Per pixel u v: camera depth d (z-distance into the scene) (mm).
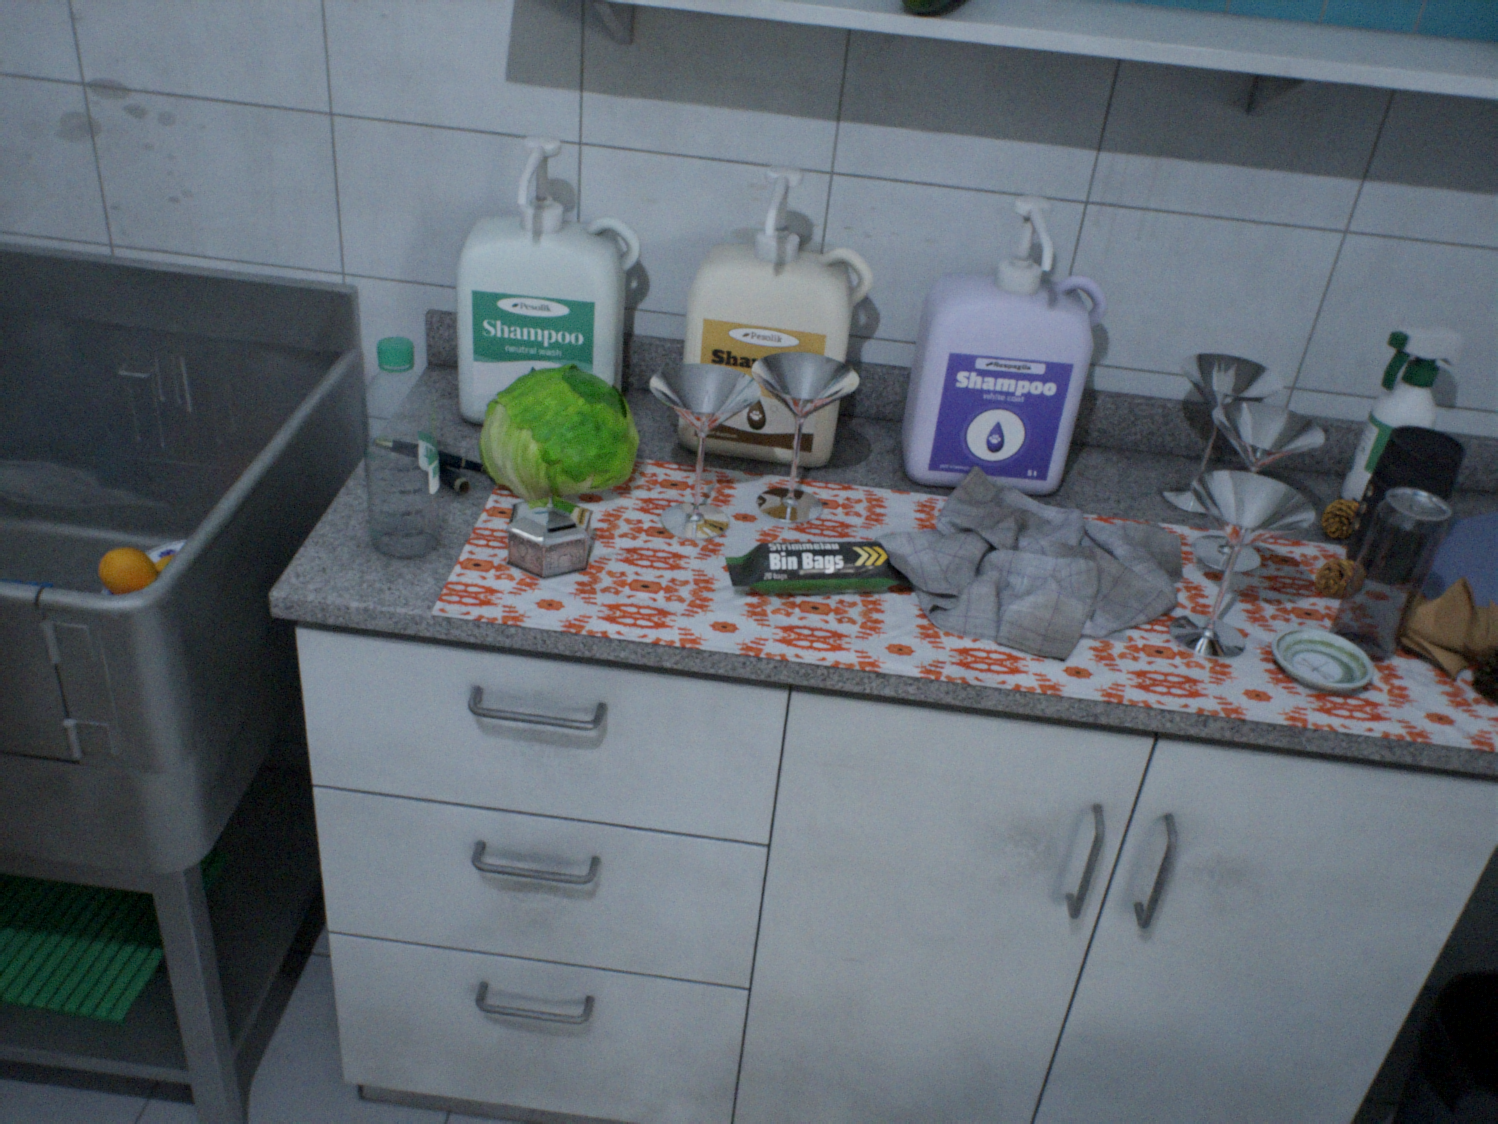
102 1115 1857
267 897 1967
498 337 1598
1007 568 1467
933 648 1361
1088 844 1447
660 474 1603
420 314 1784
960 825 1450
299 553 1407
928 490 1632
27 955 1830
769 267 1539
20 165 1728
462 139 1656
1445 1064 1768
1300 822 1403
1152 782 1394
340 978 1677
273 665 1638
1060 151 1596
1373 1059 1578
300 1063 1949
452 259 1739
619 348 1670
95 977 1810
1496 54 1432
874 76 1572
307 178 1701
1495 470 1731
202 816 1490
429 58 1609
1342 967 1506
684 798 1467
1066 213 1634
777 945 1573
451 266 1744
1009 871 1478
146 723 1372
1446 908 1446
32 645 1331
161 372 1848
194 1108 1877
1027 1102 1677
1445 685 1385
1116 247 1650
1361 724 1319
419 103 1638
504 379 1627
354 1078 1779
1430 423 1571
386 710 1441
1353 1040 1565
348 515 1475
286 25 1605
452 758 1468
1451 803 1372
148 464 1929
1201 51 1338
